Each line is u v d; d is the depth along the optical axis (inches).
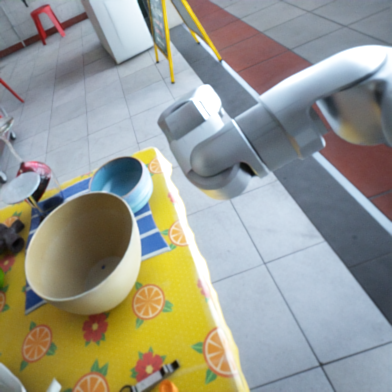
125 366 18.85
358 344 38.91
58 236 24.13
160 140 83.12
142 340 19.58
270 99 12.45
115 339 20.21
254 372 40.56
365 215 50.01
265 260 50.47
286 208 55.79
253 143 12.18
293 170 61.15
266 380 39.55
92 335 20.93
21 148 107.55
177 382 17.33
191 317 19.53
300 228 52.23
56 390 18.47
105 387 18.41
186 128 13.87
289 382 38.62
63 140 101.30
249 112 12.92
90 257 24.68
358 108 10.97
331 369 38.11
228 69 96.88
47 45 192.22
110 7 119.81
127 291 20.17
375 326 39.58
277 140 11.95
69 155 93.59
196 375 17.25
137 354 19.09
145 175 26.55
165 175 29.57
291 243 50.96
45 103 128.35
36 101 133.34
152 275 22.55
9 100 145.95
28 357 21.40
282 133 11.91
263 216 56.26
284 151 12.03
